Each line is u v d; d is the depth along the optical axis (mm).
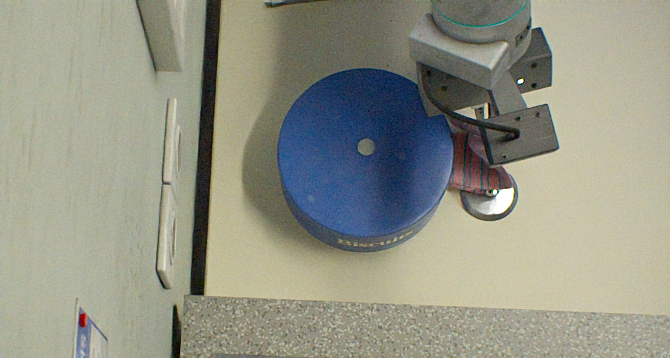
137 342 1230
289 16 1781
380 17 1778
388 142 1645
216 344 1511
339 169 1639
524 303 1686
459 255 1702
